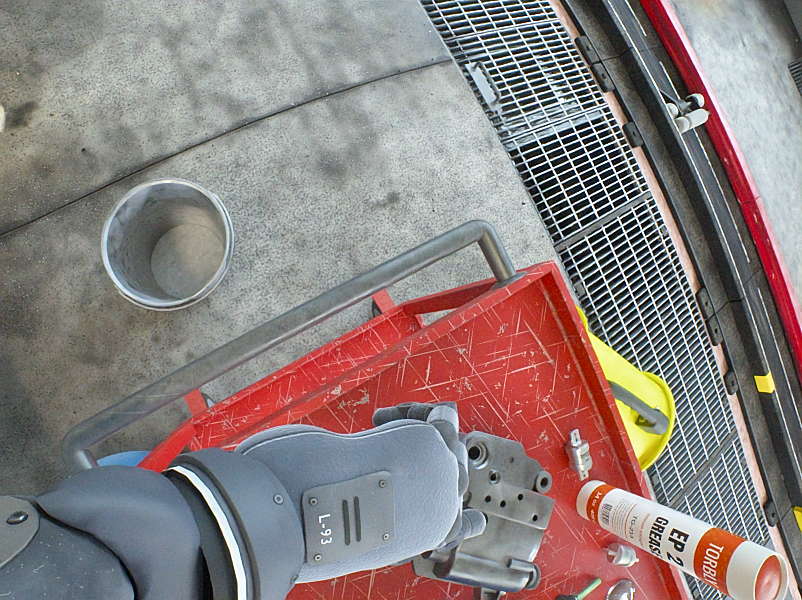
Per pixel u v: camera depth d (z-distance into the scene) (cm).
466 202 131.3
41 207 92.2
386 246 121.9
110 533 9.0
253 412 88.2
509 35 144.3
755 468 173.0
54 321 91.6
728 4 202.3
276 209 112.7
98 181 97.4
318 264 115.3
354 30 124.4
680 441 155.7
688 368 160.8
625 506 42.6
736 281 160.8
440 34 134.5
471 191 132.3
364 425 42.1
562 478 49.2
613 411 49.0
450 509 18.6
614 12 152.1
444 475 18.4
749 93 198.5
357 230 119.5
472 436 40.0
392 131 125.5
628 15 165.2
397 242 123.0
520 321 48.8
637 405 89.1
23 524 7.8
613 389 88.4
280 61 115.9
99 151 97.9
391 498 16.5
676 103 157.7
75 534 8.5
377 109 124.5
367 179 121.7
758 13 213.0
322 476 15.1
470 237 45.3
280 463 14.7
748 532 170.4
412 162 126.7
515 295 48.9
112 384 95.3
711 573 31.0
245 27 113.1
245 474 12.7
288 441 15.5
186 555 10.3
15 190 90.2
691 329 165.9
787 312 175.7
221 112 109.5
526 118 151.7
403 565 42.0
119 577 9.0
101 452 92.7
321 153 117.9
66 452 31.1
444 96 132.4
